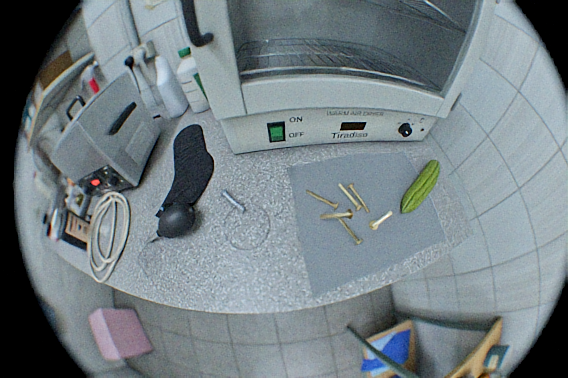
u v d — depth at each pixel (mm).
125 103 173
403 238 207
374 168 273
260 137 257
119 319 396
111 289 622
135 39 172
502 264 181
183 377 399
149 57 261
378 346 505
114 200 208
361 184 255
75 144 84
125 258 166
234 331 730
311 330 763
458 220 217
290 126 248
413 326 567
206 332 694
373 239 208
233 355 625
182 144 297
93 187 179
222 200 237
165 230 171
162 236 187
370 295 875
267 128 241
